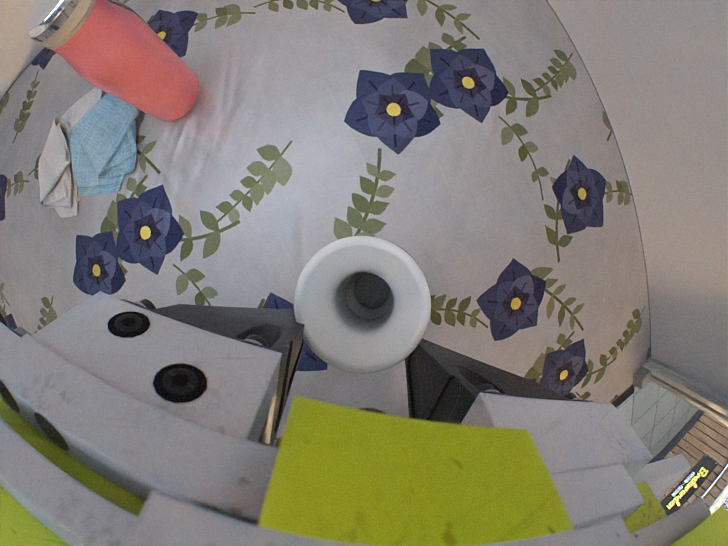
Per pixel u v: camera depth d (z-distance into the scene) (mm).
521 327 363
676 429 1459
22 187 283
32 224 294
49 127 276
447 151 325
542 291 358
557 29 306
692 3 102
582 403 55
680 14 126
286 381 72
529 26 304
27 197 287
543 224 345
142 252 317
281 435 363
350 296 167
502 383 69
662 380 351
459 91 315
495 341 363
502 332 361
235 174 313
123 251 315
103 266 315
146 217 312
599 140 334
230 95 299
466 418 55
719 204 196
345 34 297
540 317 363
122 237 312
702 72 145
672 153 245
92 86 276
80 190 280
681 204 261
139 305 56
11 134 264
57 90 267
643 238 357
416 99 314
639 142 294
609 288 367
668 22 149
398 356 87
